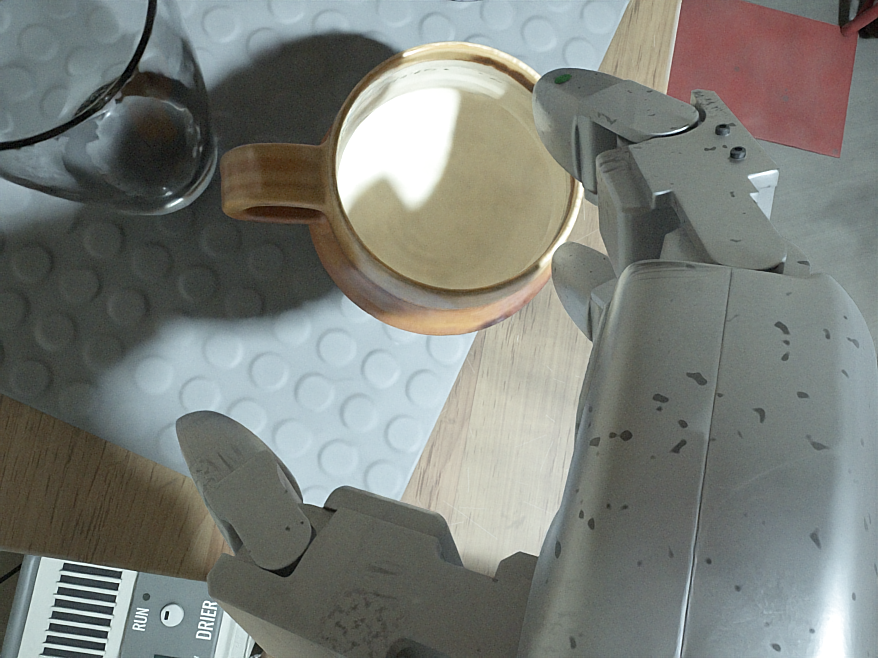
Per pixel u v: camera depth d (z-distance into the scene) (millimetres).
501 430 313
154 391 291
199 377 294
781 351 80
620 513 75
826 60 1290
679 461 75
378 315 276
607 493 77
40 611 644
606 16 327
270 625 101
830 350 79
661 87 333
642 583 71
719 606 67
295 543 109
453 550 113
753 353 81
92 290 291
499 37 320
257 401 296
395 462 301
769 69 1276
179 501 294
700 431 76
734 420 76
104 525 290
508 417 313
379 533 107
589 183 156
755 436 74
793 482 70
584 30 325
